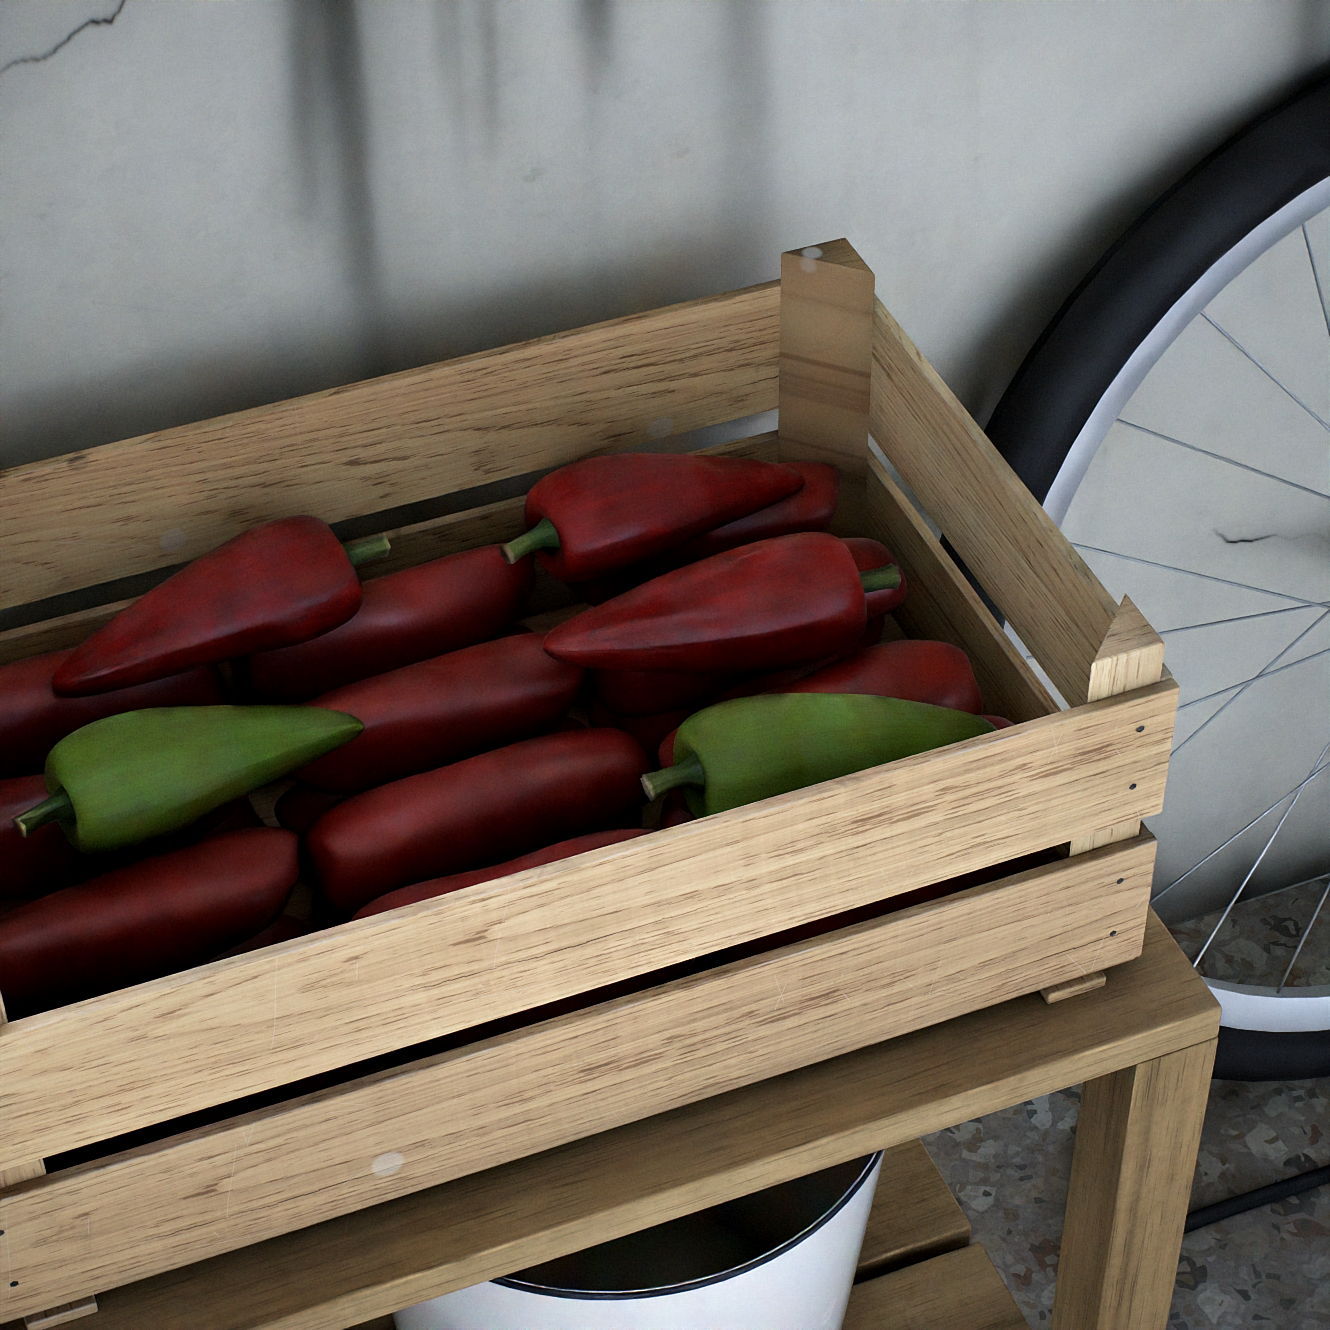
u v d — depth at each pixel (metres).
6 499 1.256
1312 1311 1.677
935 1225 1.640
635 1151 1.194
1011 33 1.385
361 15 1.247
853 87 1.370
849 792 1.111
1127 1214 1.323
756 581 1.229
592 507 1.275
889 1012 1.209
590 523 1.272
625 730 1.307
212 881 1.167
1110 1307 1.371
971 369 1.514
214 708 1.194
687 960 1.207
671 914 1.116
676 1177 1.184
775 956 1.160
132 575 1.308
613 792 1.220
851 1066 1.225
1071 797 1.164
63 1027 1.031
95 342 1.301
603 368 1.335
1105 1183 1.319
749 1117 1.206
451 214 1.330
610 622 1.231
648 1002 1.145
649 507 1.281
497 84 1.295
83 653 1.241
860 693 1.240
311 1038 1.084
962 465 1.281
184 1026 1.054
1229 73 1.452
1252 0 1.428
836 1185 1.524
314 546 1.253
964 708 1.266
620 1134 1.200
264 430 1.285
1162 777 1.178
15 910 1.160
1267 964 1.872
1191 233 1.447
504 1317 1.327
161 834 1.172
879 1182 1.663
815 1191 1.553
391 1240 1.163
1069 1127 1.778
